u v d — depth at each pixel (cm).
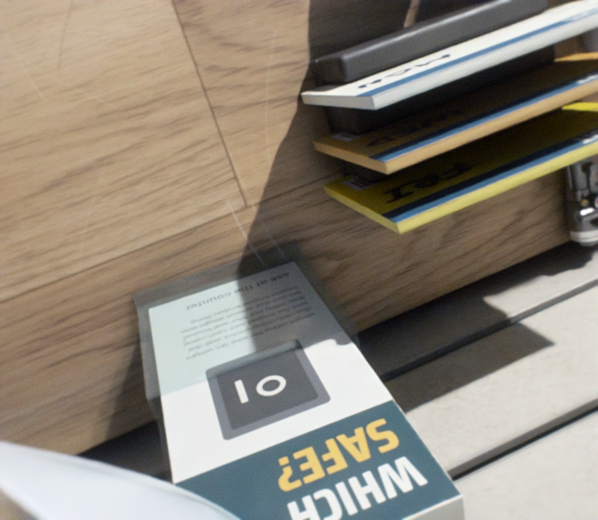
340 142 33.3
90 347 37.5
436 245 42.2
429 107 33.5
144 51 33.9
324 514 21.2
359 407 25.7
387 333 43.5
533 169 28.4
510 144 32.9
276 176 37.8
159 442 39.7
